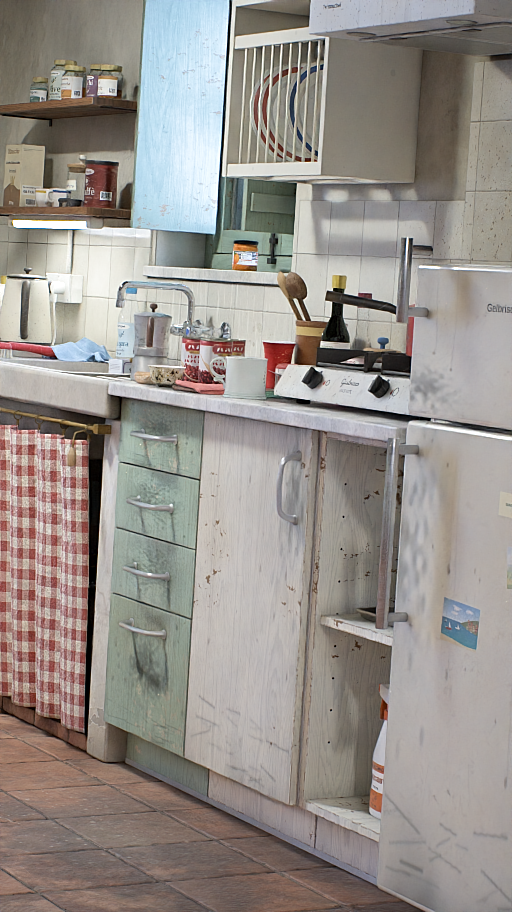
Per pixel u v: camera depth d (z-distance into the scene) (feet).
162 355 17.466
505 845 12.351
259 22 17.741
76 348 20.204
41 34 22.840
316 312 18.014
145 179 20.144
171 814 15.590
